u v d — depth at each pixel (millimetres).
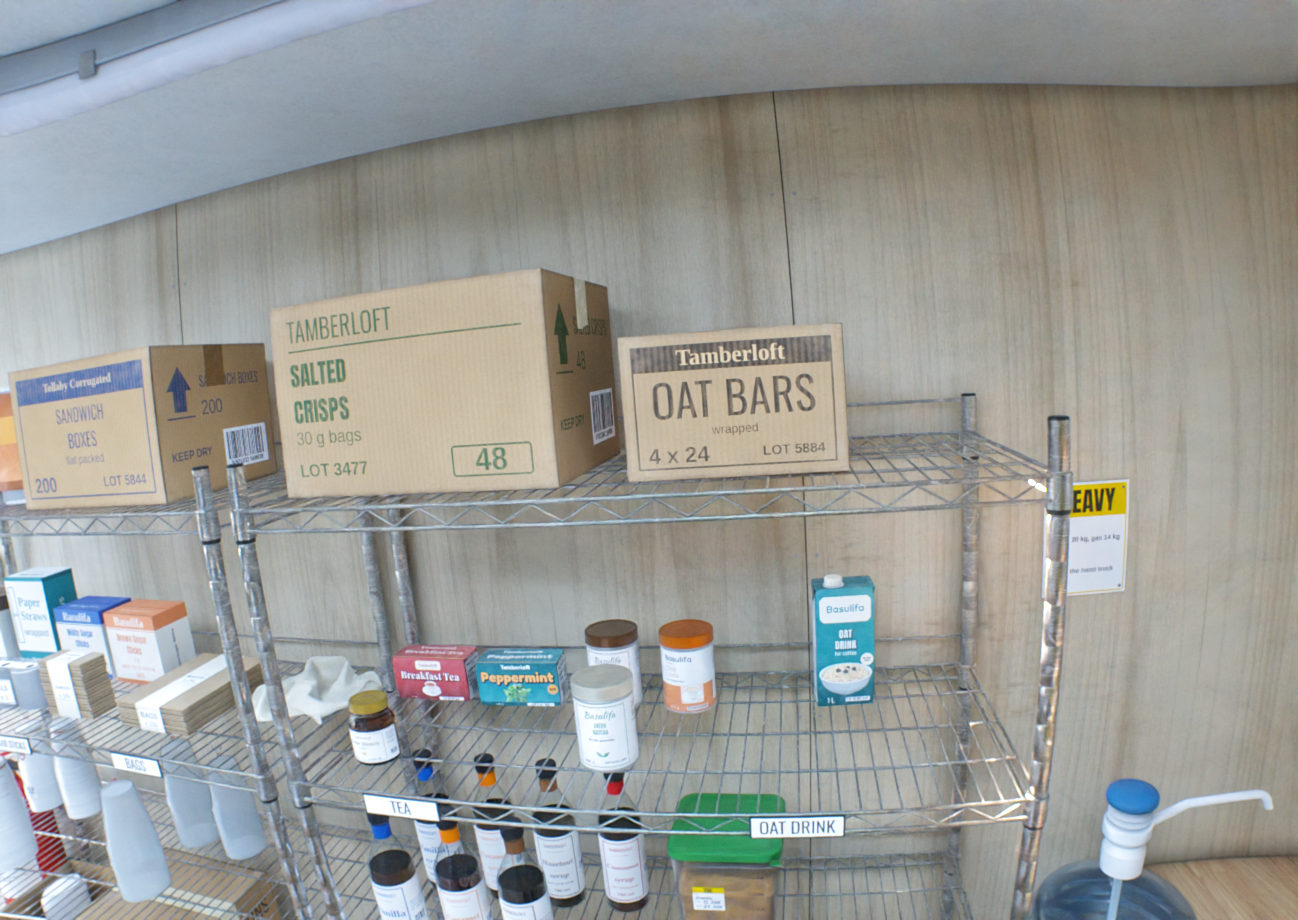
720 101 1179
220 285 1374
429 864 1257
